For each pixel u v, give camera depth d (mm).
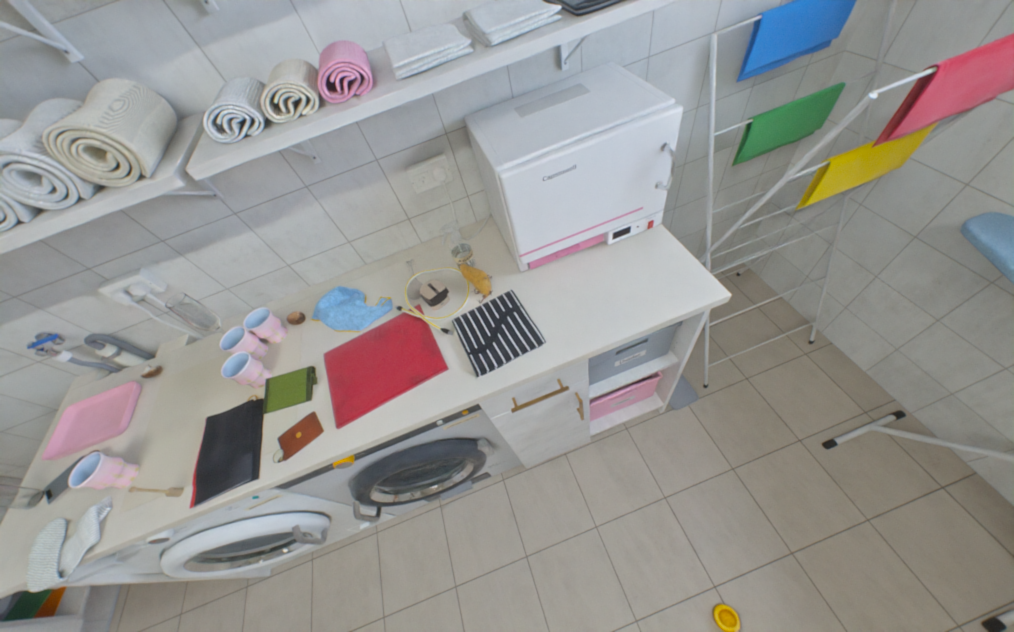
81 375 1136
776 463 1387
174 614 1508
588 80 868
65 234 836
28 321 960
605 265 964
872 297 1364
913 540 1186
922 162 1073
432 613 1333
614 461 1507
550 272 989
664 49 961
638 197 875
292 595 1460
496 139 794
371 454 980
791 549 1234
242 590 1508
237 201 903
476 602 1325
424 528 1505
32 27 598
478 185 1088
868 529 1224
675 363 1204
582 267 976
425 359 892
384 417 834
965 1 879
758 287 1843
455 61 620
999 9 836
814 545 1228
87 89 672
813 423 1440
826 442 1373
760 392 1548
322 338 1018
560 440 1332
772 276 1791
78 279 920
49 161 537
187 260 974
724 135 1251
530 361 841
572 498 1459
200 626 1462
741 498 1346
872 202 1241
